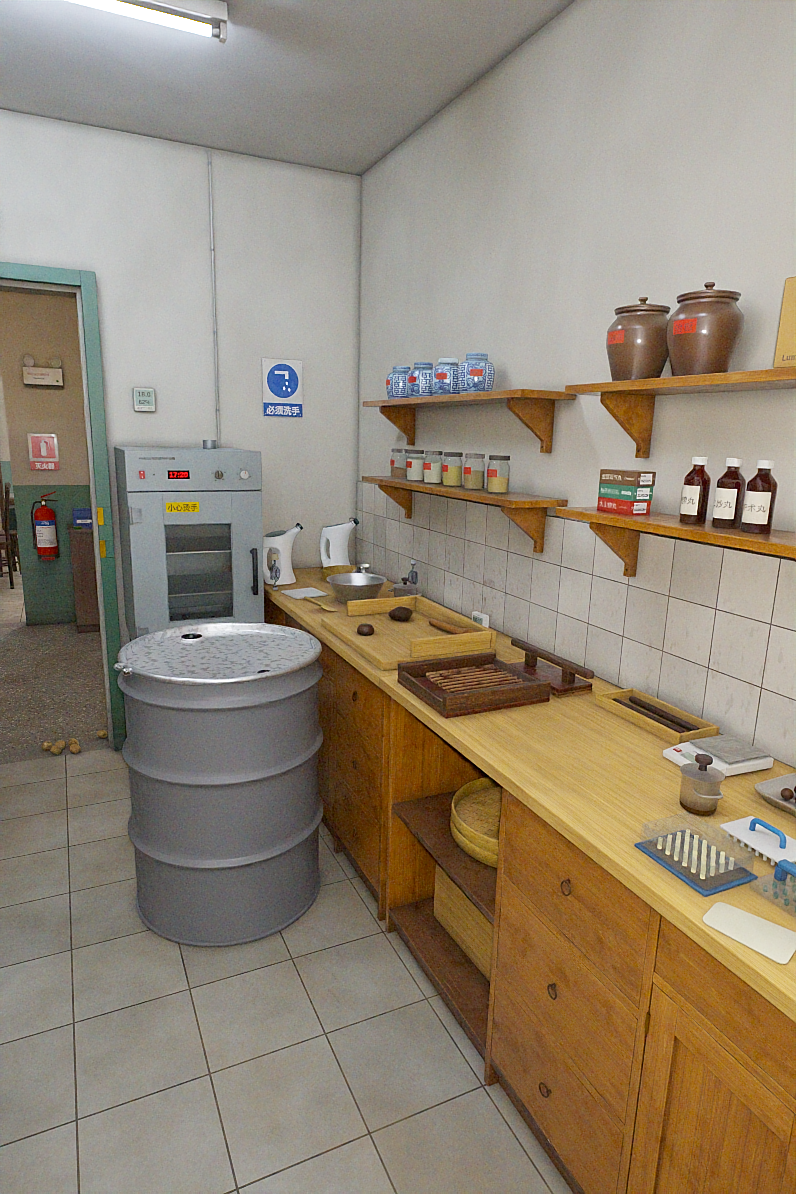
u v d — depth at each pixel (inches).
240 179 126.16
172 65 95.39
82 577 210.76
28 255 115.40
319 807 95.50
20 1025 73.89
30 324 204.17
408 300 120.91
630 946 48.48
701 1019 43.20
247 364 133.52
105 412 125.15
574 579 86.39
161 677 78.44
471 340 103.86
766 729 63.77
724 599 66.81
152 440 129.40
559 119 82.99
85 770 129.07
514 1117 65.22
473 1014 72.25
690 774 53.04
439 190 108.88
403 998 78.67
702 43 64.74
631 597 77.85
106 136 116.36
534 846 58.05
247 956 84.38
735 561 65.40
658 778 59.03
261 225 129.28
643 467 75.18
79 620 212.72
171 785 81.52
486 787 85.41
